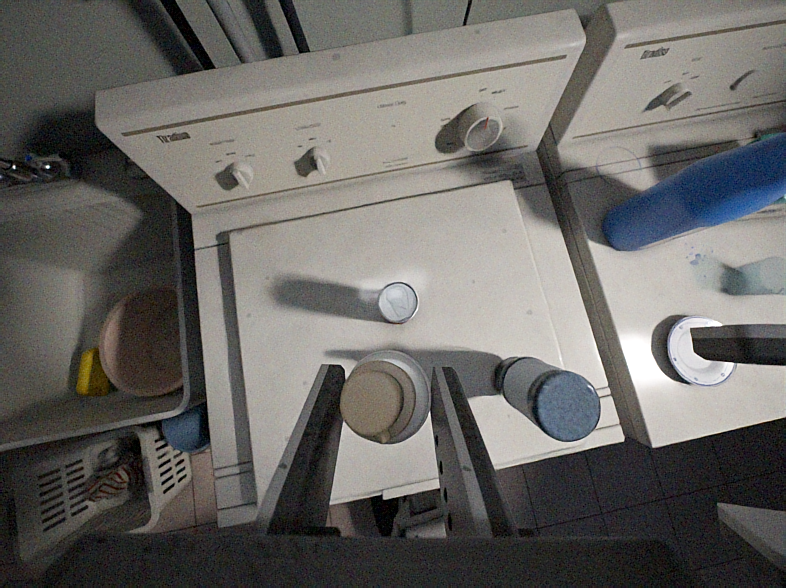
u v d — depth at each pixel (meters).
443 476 0.082
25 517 1.037
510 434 0.427
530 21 0.376
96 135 0.567
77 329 0.820
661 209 0.391
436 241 0.477
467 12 0.414
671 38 0.389
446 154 0.499
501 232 0.480
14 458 1.291
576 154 0.529
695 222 0.367
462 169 0.525
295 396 0.437
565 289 0.487
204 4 0.396
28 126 0.518
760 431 1.295
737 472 1.267
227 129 0.389
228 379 0.465
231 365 0.469
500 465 0.442
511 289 0.463
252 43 0.459
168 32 0.420
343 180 0.508
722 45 0.411
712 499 1.250
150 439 1.105
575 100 0.463
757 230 0.503
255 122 0.387
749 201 0.328
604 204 0.513
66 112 0.507
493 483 0.060
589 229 0.505
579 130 0.506
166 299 0.799
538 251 0.499
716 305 0.481
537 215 0.510
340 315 0.458
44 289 0.762
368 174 0.507
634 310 0.481
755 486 1.257
